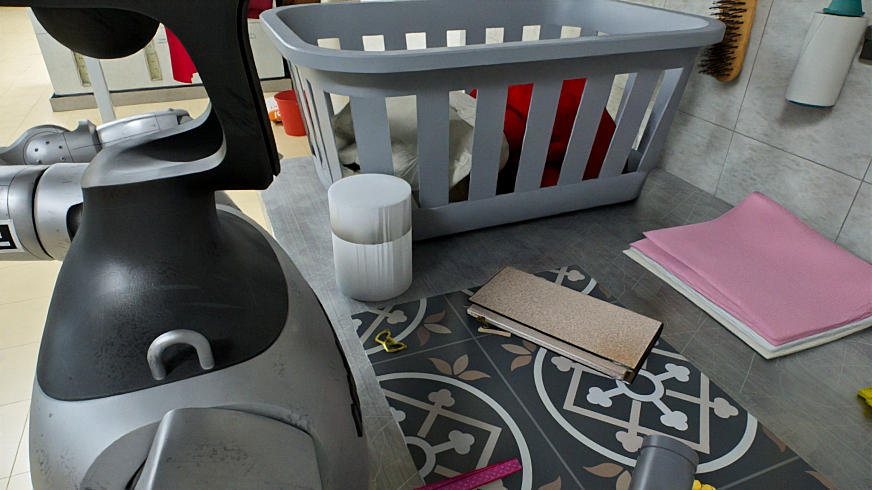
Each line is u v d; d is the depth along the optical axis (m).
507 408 0.498
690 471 0.332
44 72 5.275
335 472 0.235
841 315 0.601
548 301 0.603
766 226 0.731
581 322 0.572
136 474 0.204
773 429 0.483
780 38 0.761
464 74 0.625
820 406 0.507
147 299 0.228
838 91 0.680
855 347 0.577
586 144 0.760
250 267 0.265
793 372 0.545
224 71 0.189
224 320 0.233
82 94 4.272
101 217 0.224
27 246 0.361
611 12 0.944
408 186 0.625
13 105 4.356
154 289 0.230
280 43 0.636
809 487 0.431
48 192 0.356
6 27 7.366
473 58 0.594
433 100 0.632
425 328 0.595
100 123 3.992
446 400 0.506
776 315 0.588
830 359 0.561
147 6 0.169
